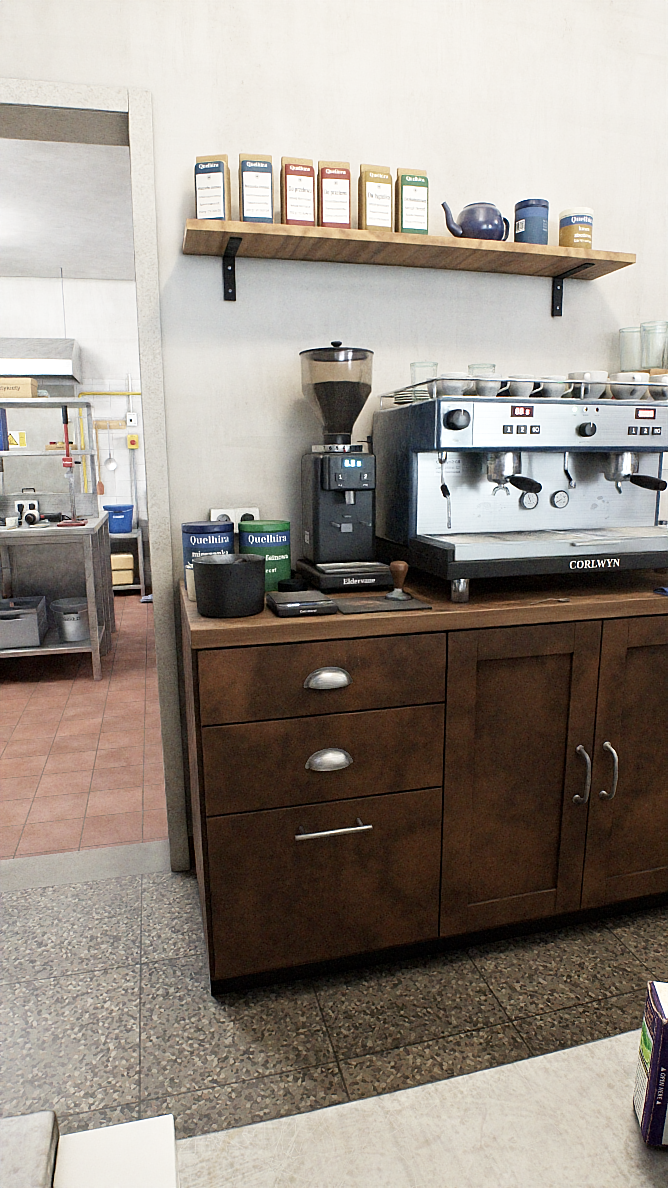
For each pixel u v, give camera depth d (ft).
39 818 7.852
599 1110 1.096
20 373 18.191
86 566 12.479
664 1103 1.008
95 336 20.838
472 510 5.701
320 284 6.142
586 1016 4.927
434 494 5.593
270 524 5.551
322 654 4.649
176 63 5.520
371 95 5.937
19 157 12.071
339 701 4.744
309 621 4.585
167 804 6.667
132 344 21.139
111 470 21.679
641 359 7.061
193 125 5.643
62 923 6.027
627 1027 4.812
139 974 5.414
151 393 5.931
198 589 4.744
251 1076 4.477
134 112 5.480
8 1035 4.793
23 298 20.153
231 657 4.499
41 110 5.377
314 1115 1.101
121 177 13.122
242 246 5.625
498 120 6.245
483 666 4.998
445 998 5.139
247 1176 1.000
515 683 5.091
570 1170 0.998
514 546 5.033
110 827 7.659
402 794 5.004
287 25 5.664
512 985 5.254
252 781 4.699
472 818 5.224
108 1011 5.030
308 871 4.936
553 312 6.696
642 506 6.095
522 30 6.139
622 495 6.024
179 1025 4.905
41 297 20.267
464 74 6.092
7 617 13.733
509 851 5.369
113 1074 4.485
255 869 4.830
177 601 6.366
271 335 6.124
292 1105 4.261
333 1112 1.106
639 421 5.320
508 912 5.451
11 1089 4.354
